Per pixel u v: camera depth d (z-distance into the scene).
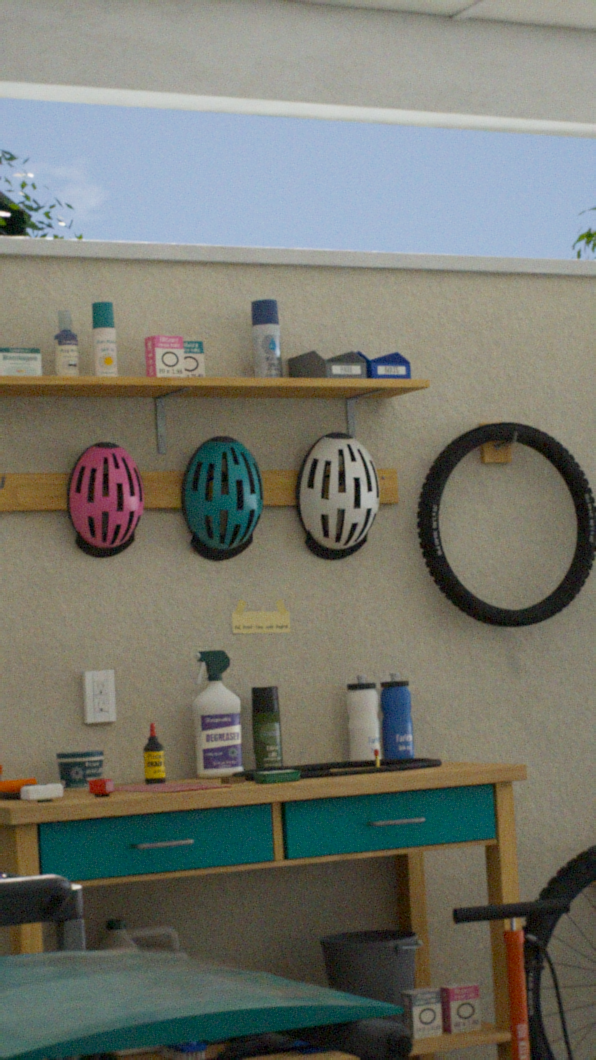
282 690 5.165
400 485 5.352
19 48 4.992
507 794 4.849
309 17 5.339
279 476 5.183
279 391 5.097
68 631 4.937
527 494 5.515
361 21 5.404
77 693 4.935
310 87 5.325
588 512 5.503
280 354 5.125
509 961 4.521
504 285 5.532
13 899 3.134
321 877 5.174
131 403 5.049
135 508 4.917
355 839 4.673
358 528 5.165
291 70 5.305
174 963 2.733
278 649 5.169
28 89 5.050
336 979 4.950
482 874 5.371
